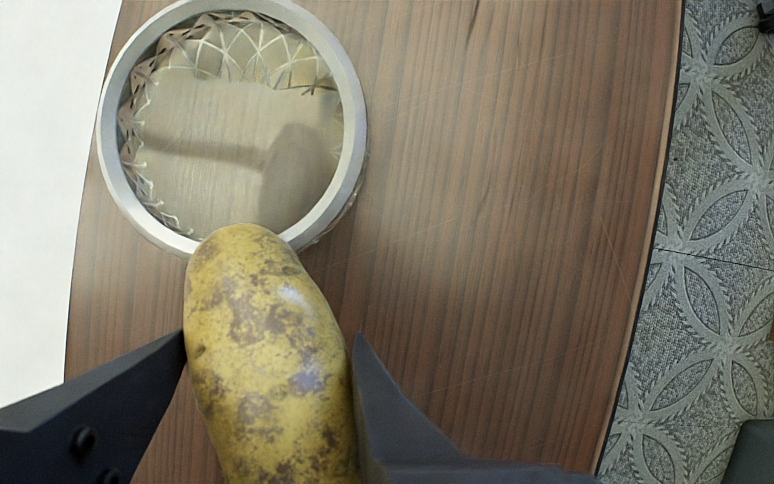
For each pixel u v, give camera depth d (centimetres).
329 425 10.3
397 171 19.5
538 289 20.2
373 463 6.5
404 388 20.4
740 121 94.0
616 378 20.7
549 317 20.3
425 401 20.5
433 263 19.9
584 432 20.9
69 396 8.0
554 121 19.5
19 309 19.5
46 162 18.9
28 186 19.0
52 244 19.3
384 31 18.9
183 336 12.2
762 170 95.2
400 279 20.0
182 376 20.1
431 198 19.7
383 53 19.0
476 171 19.6
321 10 18.8
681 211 95.5
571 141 19.6
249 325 10.9
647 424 100.0
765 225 96.5
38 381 19.9
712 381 99.7
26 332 19.6
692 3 91.1
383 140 19.4
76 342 19.8
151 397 10.4
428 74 19.2
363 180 19.5
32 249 19.3
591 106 19.5
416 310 20.1
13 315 19.5
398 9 18.9
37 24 18.3
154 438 20.3
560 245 20.0
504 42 19.1
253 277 11.5
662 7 19.2
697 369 99.2
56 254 19.3
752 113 93.9
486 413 20.7
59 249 19.3
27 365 19.8
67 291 19.5
